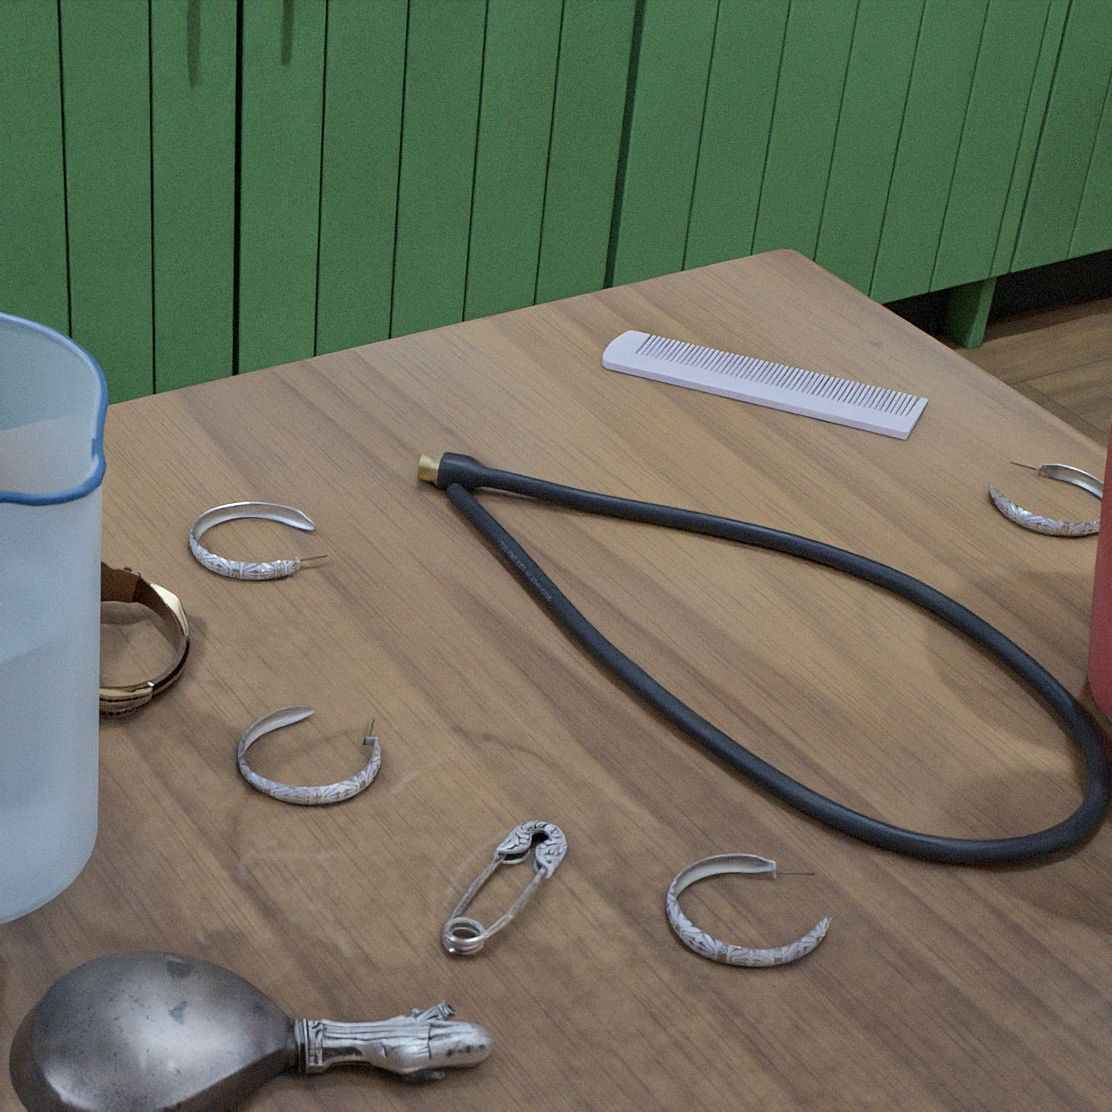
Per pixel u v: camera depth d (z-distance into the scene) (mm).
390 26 2125
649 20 2243
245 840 689
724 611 779
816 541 799
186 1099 590
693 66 2298
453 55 2172
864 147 2457
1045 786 701
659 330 941
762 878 670
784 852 679
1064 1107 596
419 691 746
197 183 2137
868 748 718
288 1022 612
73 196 2090
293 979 641
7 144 2032
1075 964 638
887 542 812
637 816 694
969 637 764
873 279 2579
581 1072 610
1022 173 2579
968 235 2600
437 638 770
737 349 927
